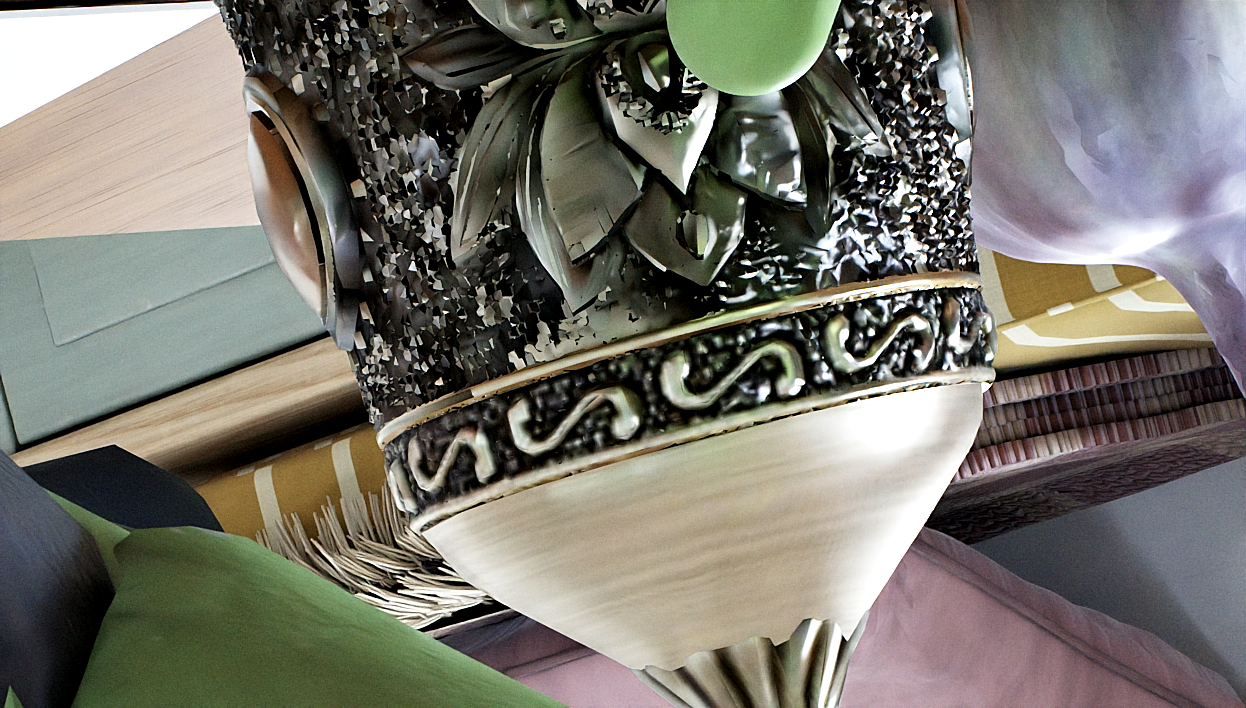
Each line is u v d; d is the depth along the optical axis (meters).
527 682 1.776
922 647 1.680
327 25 0.268
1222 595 1.906
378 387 0.277
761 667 0.277
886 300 0.266
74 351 1.703
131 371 1.683
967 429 0.277
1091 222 0.382
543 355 0.264
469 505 0.271
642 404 0.262
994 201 0.383
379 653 0.079
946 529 1.920
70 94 0.380
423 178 0.265
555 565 0.272
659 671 0.280
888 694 1.715
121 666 0.077
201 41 0.371
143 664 0.077
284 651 0.078
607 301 0.262
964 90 0.279
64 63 0.355
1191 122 0.371
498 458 0.268
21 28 0.336
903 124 0.270
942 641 1.690
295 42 0.271
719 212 0.261
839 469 0.267
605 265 0.261
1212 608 1.911
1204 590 1.912
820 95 0.264
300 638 0.079
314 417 1.683
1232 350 0.398
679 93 0.258
